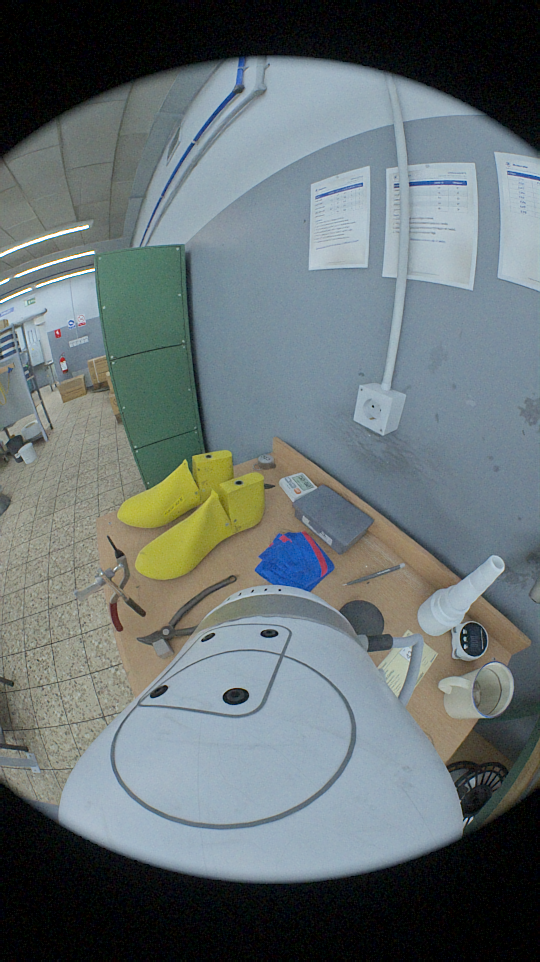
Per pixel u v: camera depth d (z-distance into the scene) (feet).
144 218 4.837
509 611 0.867
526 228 0.263
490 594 0.995
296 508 1.644
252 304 2.093
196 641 0.196
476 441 0.945
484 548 1.016
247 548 1.506
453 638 0.890
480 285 0.615
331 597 1.228
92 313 12.692
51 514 5.190
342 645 0.179
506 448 0.810
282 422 2.414
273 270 1.658
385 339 1.185
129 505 1.492
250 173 1.187
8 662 1.798
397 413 1.260
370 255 0.980
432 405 1.103
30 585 3.365
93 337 13.766
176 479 1.572
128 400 3.554
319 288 1.393
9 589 3.076
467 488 1.056
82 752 1.148
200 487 1.645
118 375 3.239
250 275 1.926
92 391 14.407
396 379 1.236
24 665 1.945
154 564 1.164
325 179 0.822
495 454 0.870
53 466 7.099
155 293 2.863
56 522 4.986
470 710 0.458
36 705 1.446
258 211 1.417
